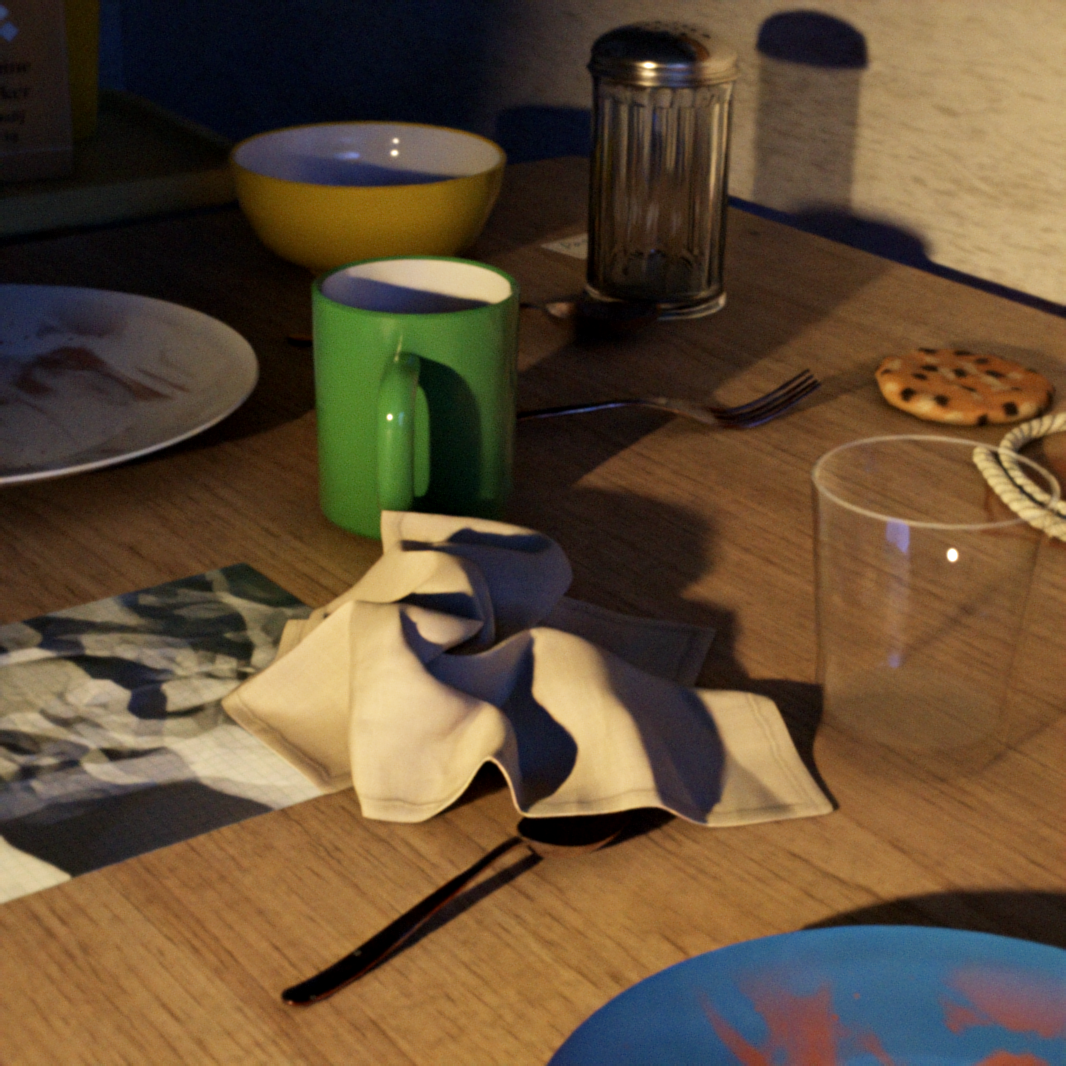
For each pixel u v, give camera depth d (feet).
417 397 2.752
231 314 3.728
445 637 2.300
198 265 3.986
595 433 3.245
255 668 2.528
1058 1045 1.854
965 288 3.948
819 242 4.204
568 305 3.690
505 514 2.904
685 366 3.528
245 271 3.957
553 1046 1.891
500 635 2.523
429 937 2.039
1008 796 2.297
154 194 4.274
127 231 4.180
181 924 2.050
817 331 3.706
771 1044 1.850
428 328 2.716
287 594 2.712
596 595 2.729
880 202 4.287
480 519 2.685
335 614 2.380
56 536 2.862
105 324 3.516
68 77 4.392
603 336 3.637
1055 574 2.814
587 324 3.588
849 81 4.281
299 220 3.732
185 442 3.179
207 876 2.126
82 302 3.562
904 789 2.306
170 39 6.486
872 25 4.198
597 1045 1.798
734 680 2.526
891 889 2.129
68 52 4.592
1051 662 2.584
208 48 6.313
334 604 2.624
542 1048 1.888
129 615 2.649
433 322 2.714
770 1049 1.845
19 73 4.290
